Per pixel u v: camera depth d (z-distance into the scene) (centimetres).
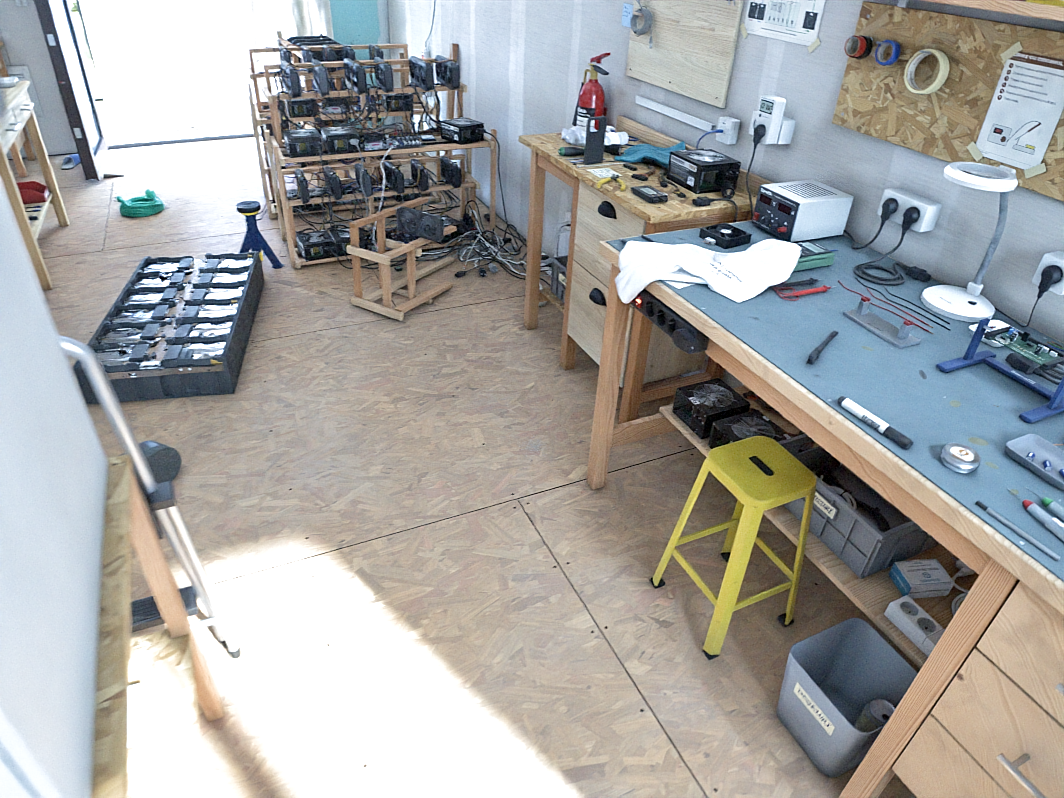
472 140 346.4
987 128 142.1
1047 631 90.0
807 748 144.9
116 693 76.4
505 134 375.1
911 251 167.5
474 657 163.8
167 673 124.1
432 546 192.5
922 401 117.8
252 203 327.2
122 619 84.6
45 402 82.7
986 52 138.9
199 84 479.9
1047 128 131.4
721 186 207.2
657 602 179.3
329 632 167.8
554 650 166.2
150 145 511.5
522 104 348.3
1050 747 92.5
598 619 174.2
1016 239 143.7
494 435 235.2
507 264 352.5
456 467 220.7
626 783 140.3
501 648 166.1
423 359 273.8
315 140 311.9
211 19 451.9
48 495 76.2
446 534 196.5
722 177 215.7
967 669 102.9
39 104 466.7
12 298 78.4
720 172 216.1
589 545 195.1
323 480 213.2
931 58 150.0
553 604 177.6
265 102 394.3
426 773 140.5
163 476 206.2
